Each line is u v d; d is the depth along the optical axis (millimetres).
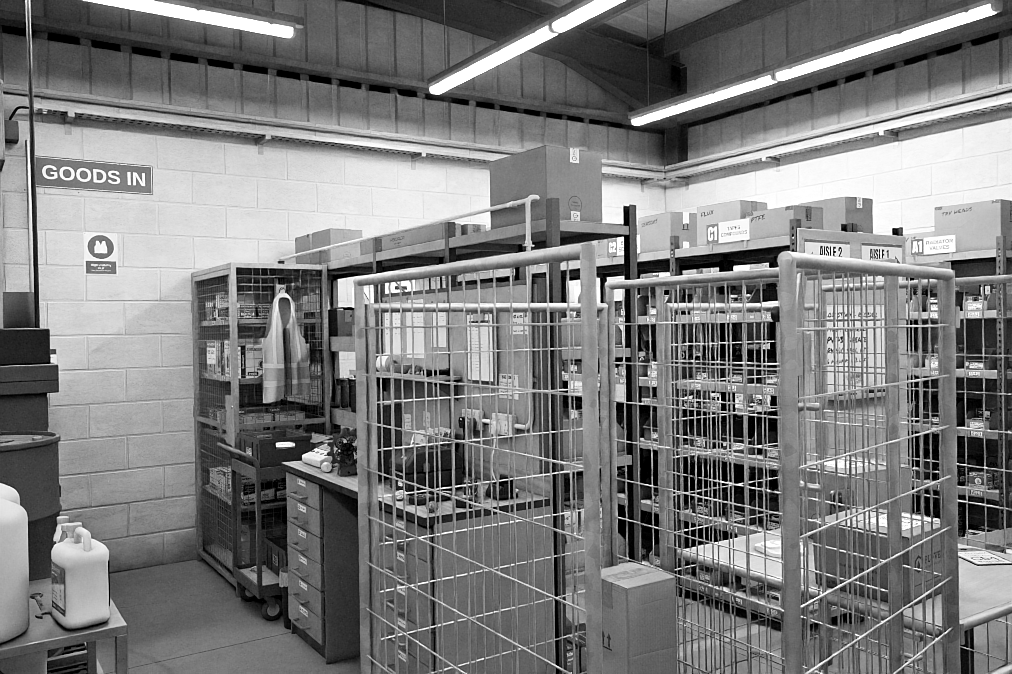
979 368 5434
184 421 5856
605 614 1928
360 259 4948
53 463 3372
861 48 5400
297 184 6293
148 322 5727
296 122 6288
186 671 3968
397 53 6901
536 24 5050
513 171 3685
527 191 3606
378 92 6809
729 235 4533
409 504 3290
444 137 7141
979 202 5444
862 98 6689
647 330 8215
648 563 5183
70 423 5473
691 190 8041
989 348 5774
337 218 6465
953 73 6090
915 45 6175
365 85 6747
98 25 5694
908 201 6234
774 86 7392
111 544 5607
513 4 7524
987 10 4760
